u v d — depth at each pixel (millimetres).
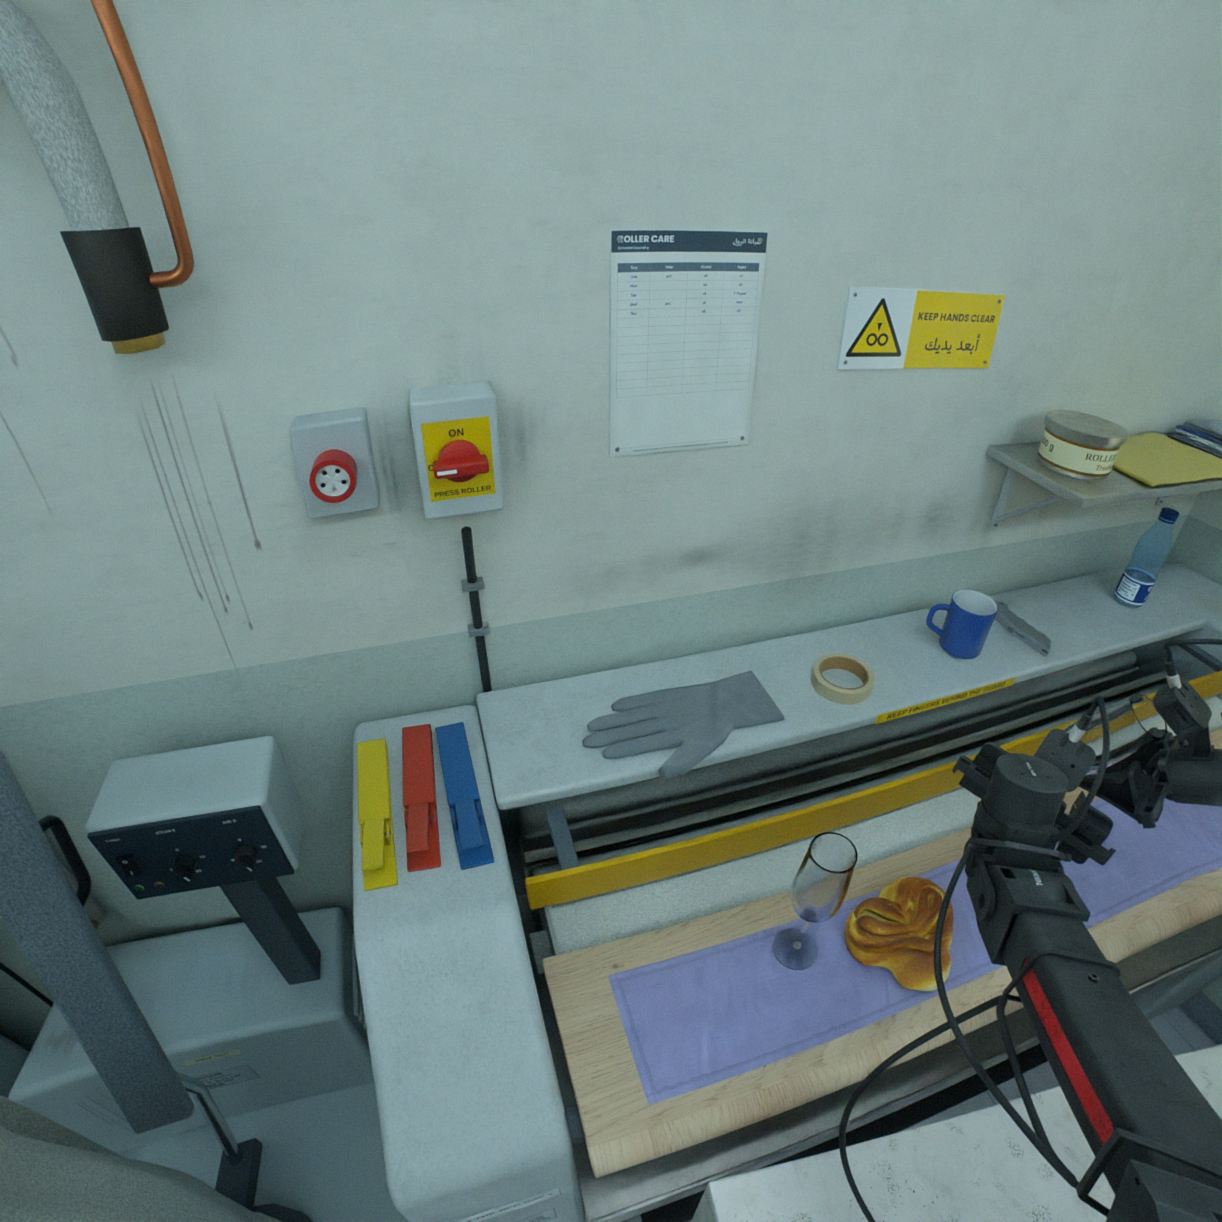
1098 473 972
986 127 783
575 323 795
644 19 622
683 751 918
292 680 953
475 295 742
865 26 680
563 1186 684
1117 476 1002
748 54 667
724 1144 893
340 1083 1177
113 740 911
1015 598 1267
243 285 656
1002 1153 592
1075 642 1144
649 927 842
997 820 547
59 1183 511
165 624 841
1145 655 1361
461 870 766
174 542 786
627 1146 605
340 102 590
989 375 1013
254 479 778
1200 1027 1526
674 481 960
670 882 885
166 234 605
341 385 752
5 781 646
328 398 755
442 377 784
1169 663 576
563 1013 722
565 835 851
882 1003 723
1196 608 1244
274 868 851
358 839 797
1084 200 882
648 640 1111
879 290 874
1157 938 786
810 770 1045
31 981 1146
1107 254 946
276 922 957
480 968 689
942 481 1109
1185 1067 653
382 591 919
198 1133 1127
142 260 559
